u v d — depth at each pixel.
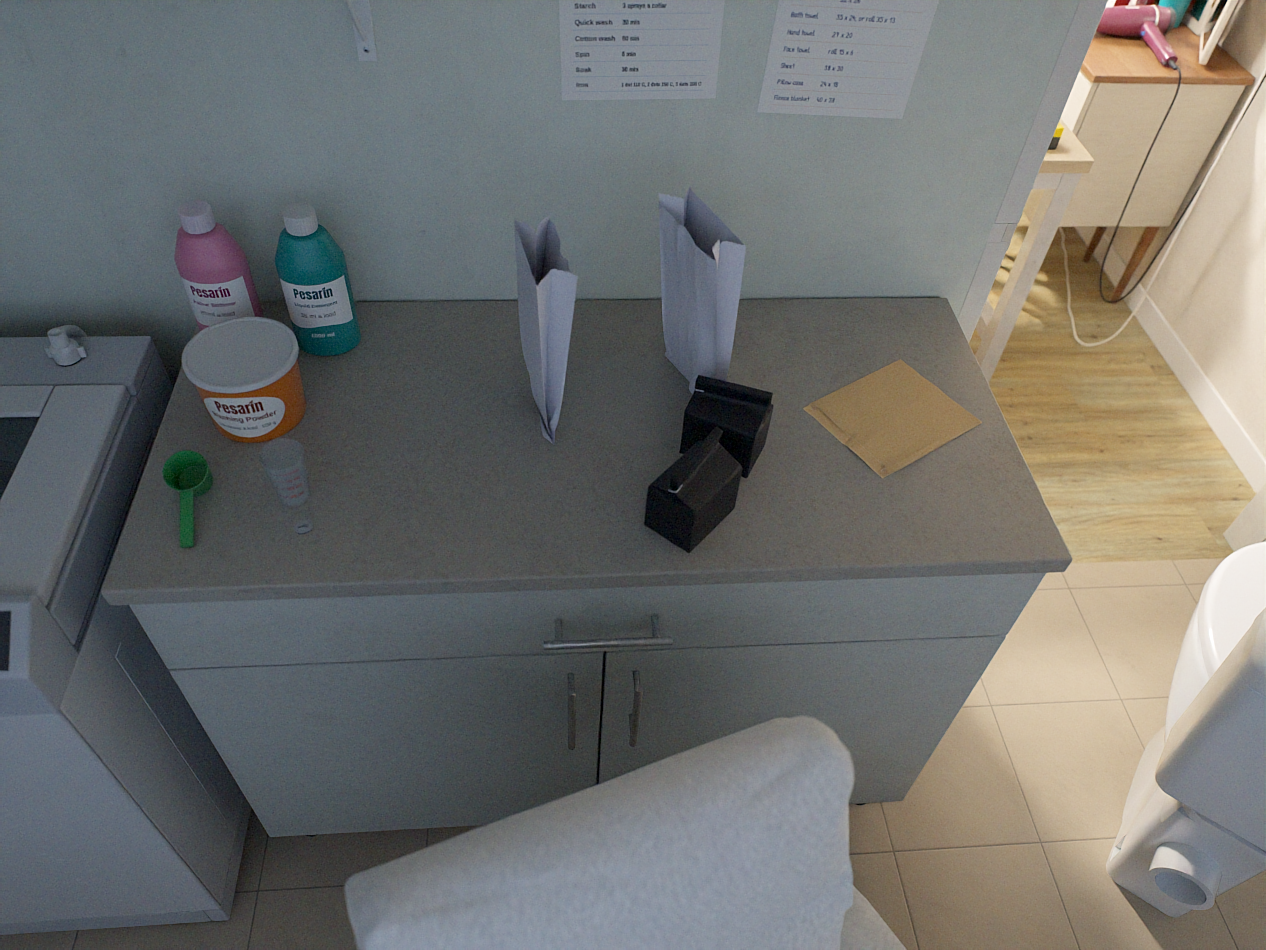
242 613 1.184
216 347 1.242
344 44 1.205
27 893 1.502
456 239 1.432
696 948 0.869
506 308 1.500
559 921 0.792
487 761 1.542
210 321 1.345
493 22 1.199
